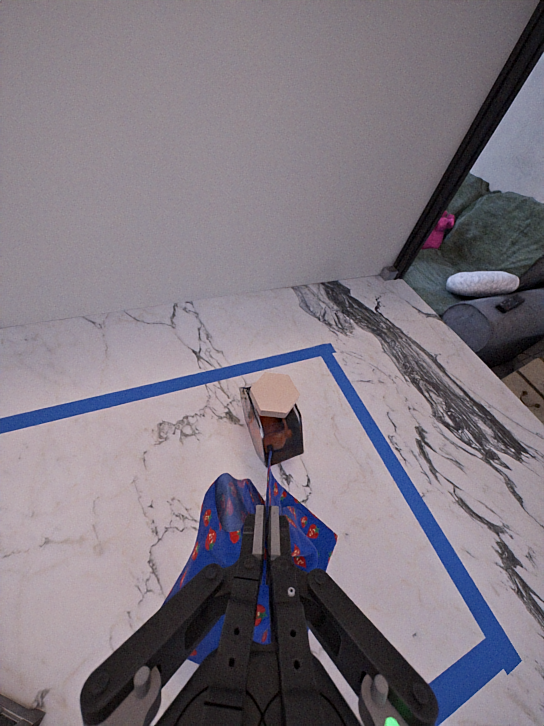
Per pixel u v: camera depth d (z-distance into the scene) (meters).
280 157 0.365
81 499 0.296
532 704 0.237
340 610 0.108
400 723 0.082
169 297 0.494
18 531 0.271
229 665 0.087
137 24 0.232
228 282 0.514
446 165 0.467
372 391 0.437
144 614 0.246
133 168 0.318
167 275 0.454
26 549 0.263
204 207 0.384
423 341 0.528
